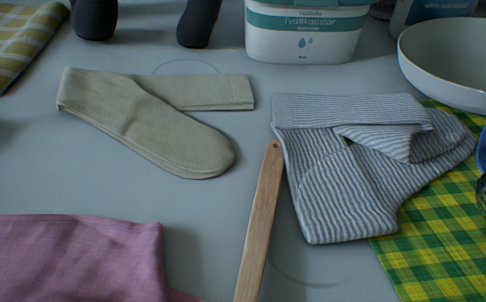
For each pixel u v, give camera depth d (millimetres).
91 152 372
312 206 325
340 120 401
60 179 346
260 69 501
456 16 541
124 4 611
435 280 293
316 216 317
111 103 415
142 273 272
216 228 316
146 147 375
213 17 503
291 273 291
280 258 299
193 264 292
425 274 296
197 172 355
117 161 365
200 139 387
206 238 308
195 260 294
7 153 365
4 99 422
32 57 475
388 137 374
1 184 339
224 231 314
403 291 285
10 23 529
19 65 458
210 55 520
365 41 571
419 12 539
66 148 374
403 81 497
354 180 348
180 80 462
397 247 311
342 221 313
